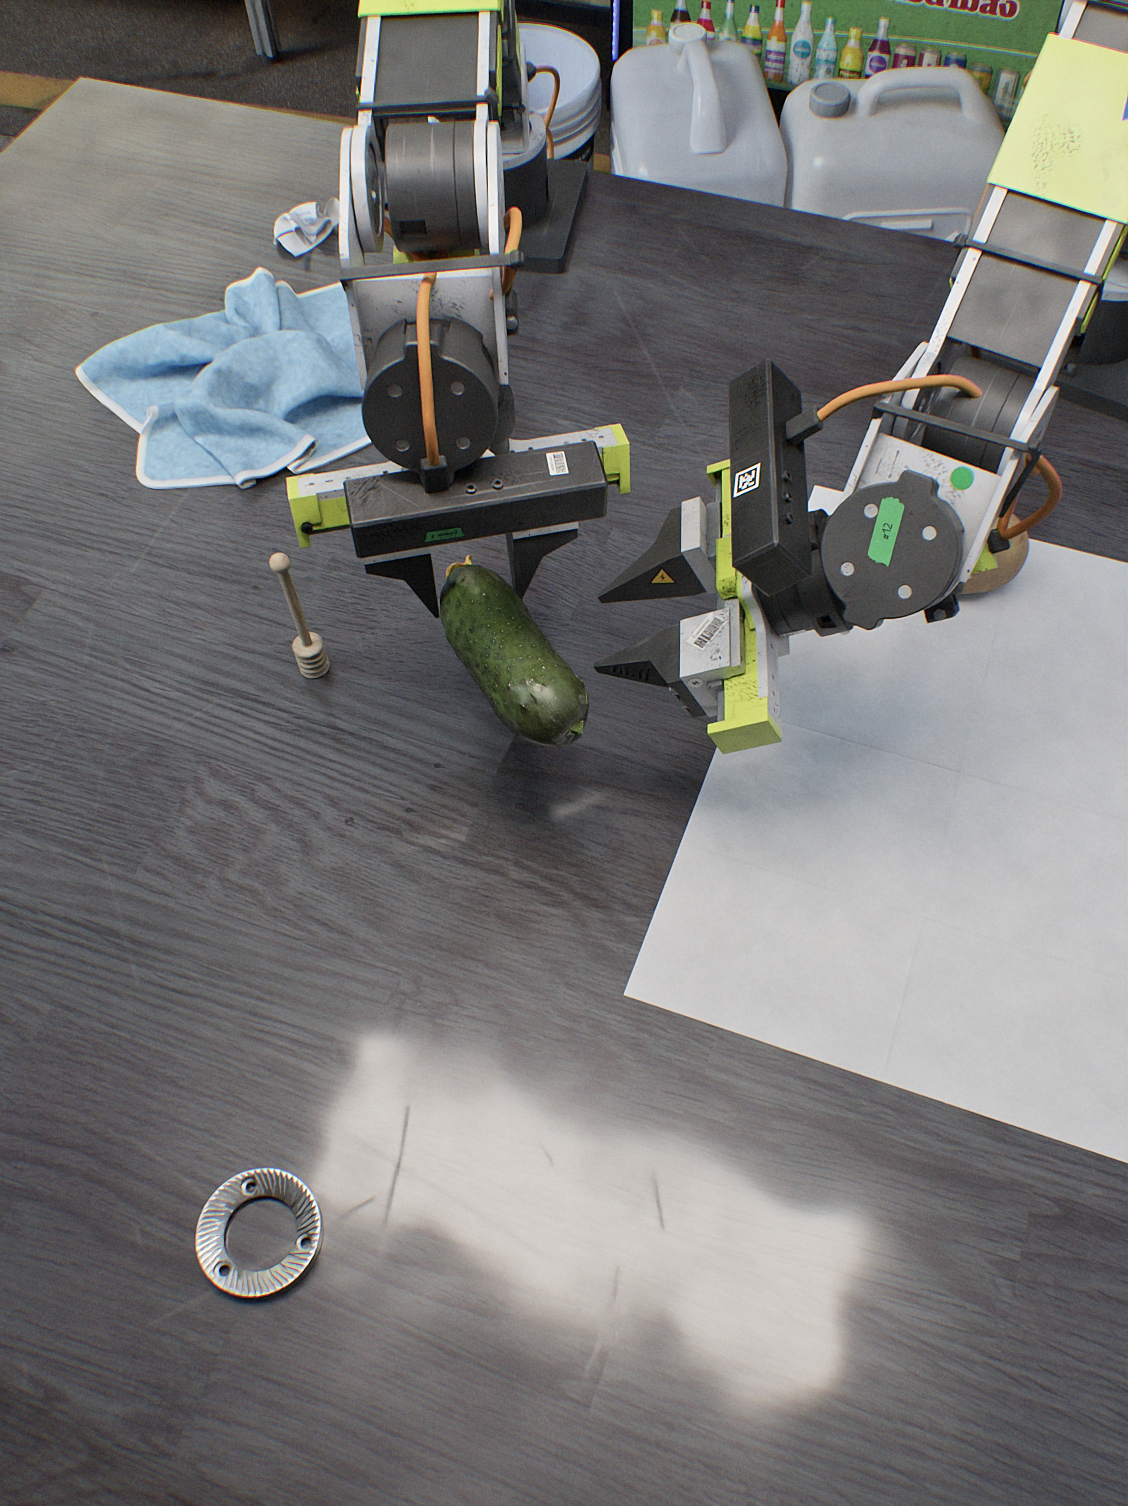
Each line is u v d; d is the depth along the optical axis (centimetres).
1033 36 207.7
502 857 78.8
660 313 105.9
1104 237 60.6
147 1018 73.8
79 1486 60.8
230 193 117.0
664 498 94.6
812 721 83.5
